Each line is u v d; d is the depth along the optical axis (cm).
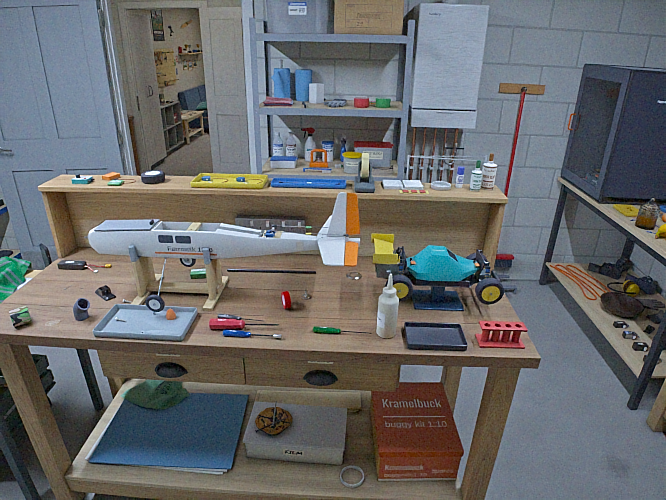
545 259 335.9
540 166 311.8
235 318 136.9
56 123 301.0
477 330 134.7
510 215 328.6
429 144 309.1
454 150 299.0
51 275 161.1
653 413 211.5
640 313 261.2
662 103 233.6
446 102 269.9
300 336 131.0
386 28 244.8
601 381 244.6
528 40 277.3
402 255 145.6
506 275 343.1
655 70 242.3
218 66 519.3
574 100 291.4
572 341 278.3
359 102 262.0
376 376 133.3
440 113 271.0
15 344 130.0
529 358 123.3
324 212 172.3
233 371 135.0
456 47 256.2
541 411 224.6
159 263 171.4
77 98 295.5
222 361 133.6
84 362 207.4
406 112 257.3
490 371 136.5
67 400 225.5
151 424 185.9
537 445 205.0
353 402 200.3
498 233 161.0
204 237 138.0
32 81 287.7
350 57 287.2
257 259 175.6
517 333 126.9
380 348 126.4
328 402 200.1
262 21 280.1
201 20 499.2
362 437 184.6
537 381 245.0
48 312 139.2
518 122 293.7
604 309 275.5
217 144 559.7
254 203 172.0
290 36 242.7
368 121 304.3
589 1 265.5
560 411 224.4
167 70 771.2
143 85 576.7
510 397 134.8
